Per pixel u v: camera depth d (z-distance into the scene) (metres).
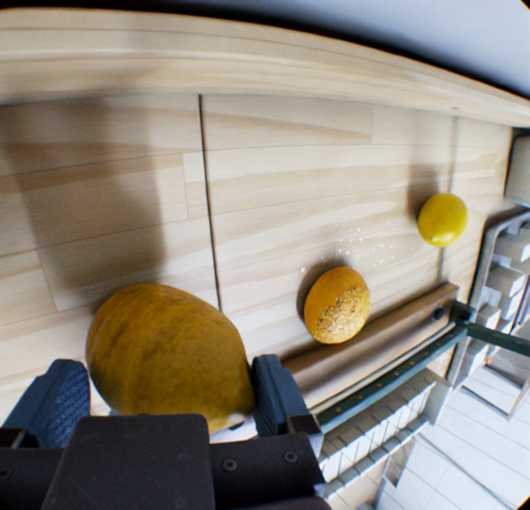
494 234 0.426
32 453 0.069
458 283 0.448
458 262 0.425
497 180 0.424
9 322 0.159
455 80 0.161
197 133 0.184
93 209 0.167
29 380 0.174
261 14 0.121
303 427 0.098
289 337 0.283
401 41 0.154
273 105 0.203
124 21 0.077
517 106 0.216
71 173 0.155
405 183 0.301
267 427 0.114
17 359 0.167
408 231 0.329
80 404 0.121
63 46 0.072
